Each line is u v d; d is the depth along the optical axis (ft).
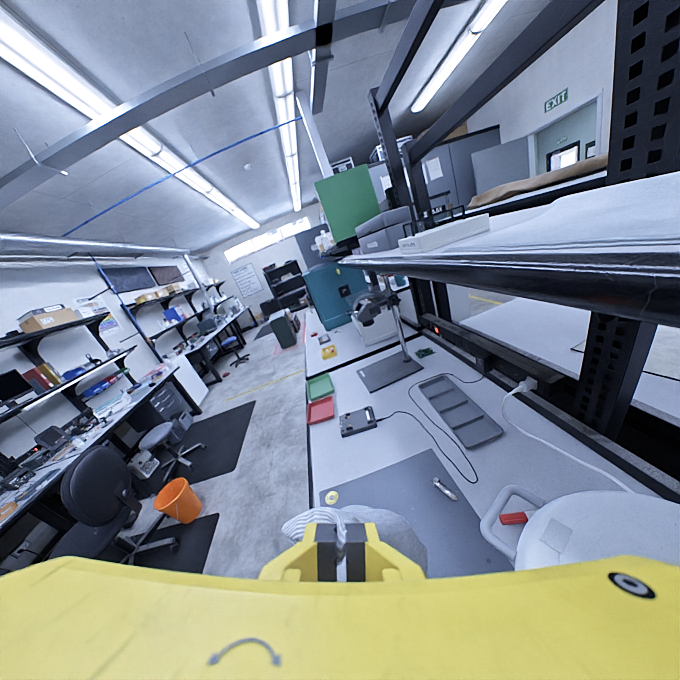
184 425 8.998
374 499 1.635
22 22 2.332
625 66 0.645
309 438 2.534
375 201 3.246
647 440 1.410
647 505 0.456
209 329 15.590
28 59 2.570
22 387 4.860
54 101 3.405
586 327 2.324
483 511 1.288
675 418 1.154
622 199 0.557
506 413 1.839
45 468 4.529
